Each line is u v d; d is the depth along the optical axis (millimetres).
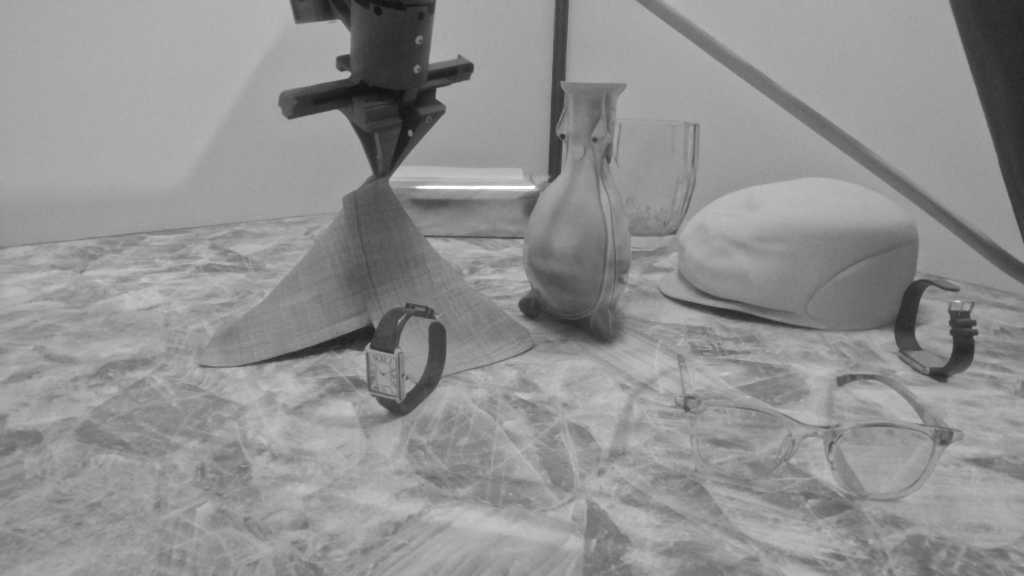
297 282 462
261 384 415
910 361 467
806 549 278
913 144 702
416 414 382
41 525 281
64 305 547
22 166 713
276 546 271
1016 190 186
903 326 493
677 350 486
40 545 269
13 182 712
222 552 267
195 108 806
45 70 703
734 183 899
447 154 1061
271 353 444
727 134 894
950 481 331
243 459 333
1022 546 284
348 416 378
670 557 271
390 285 481
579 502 305
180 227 833
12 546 268
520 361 460
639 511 300
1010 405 414
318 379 424
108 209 776
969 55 187
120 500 299
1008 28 177
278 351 445
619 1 1017
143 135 778
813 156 797
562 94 1160
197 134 815
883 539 286
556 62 1146
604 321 488
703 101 918
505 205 814
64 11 700
